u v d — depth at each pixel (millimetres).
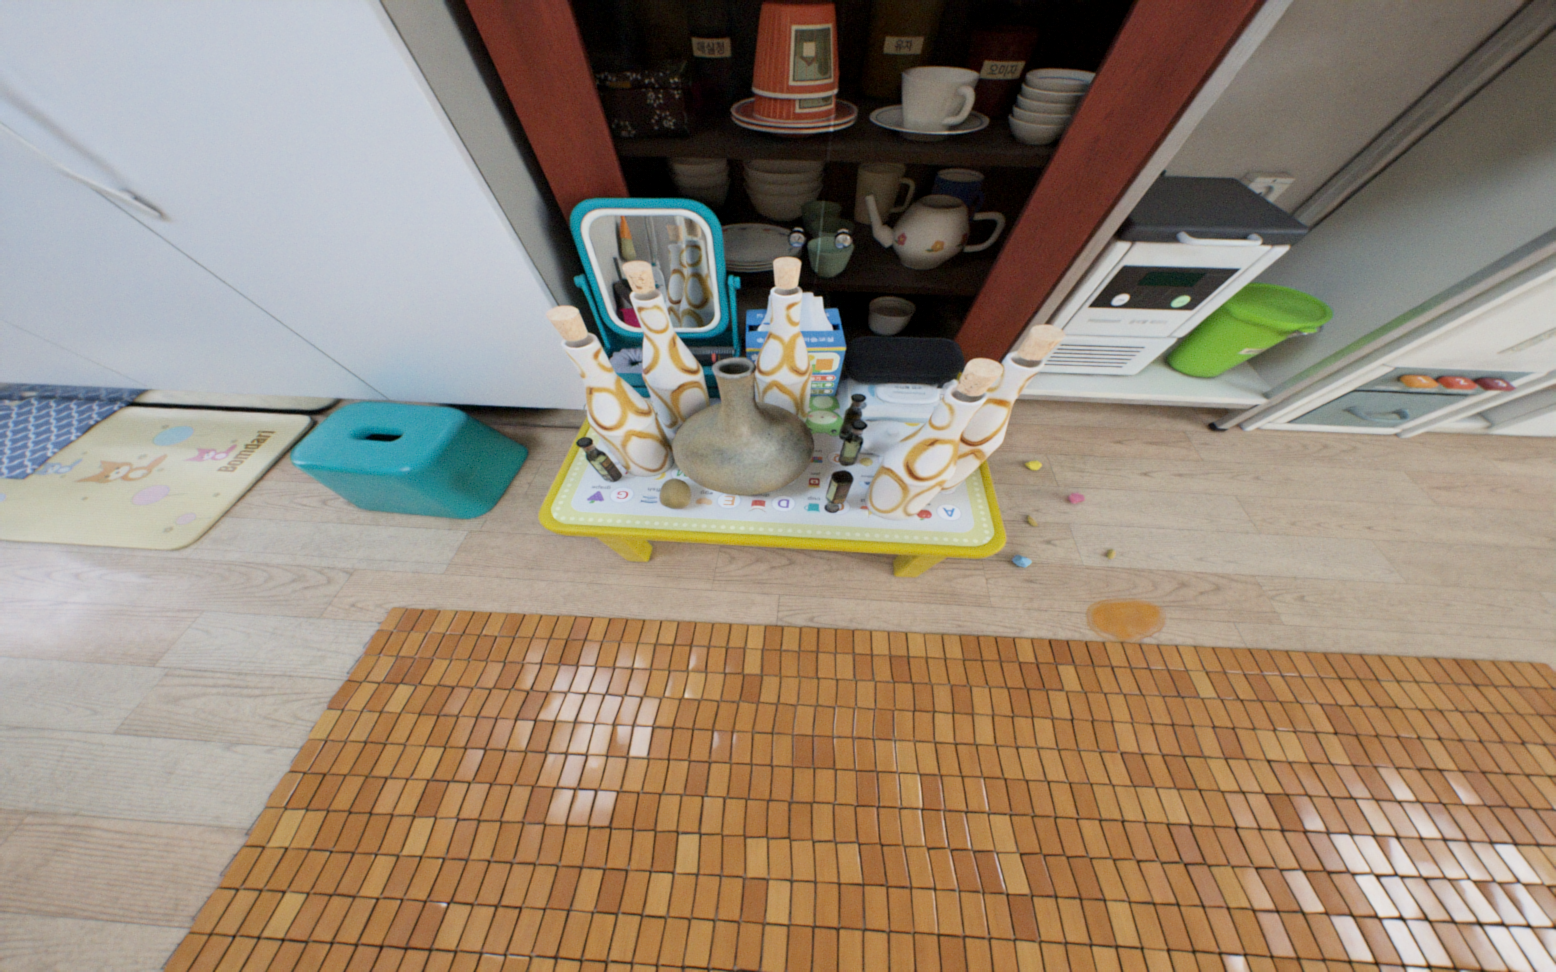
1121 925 509
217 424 980
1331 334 849
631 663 683
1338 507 874
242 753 613
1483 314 686
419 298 584
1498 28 631
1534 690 665
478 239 496
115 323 671
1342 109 727
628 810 572
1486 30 633
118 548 807
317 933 503
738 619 732
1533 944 501
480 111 431
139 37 346
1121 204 553
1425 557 807
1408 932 507
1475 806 579
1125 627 725
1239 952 497
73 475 894
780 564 793
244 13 329
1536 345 730
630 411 468
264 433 964
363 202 463
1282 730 636
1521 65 646
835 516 556
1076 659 690
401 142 406
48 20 340
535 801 578
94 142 423
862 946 502
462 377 746
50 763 605
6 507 847
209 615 732
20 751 614
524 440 975
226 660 688
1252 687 667
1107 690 663
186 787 589
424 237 498
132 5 328
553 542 819
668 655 691
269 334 672
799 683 669
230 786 590
